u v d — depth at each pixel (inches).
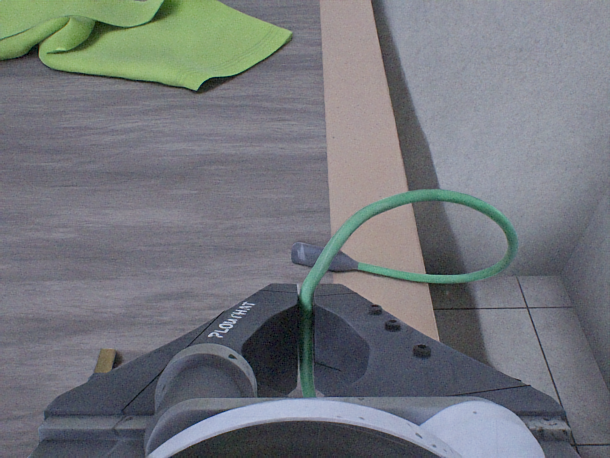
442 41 31.23
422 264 11.15
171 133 14.35
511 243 8.07
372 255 11.32
